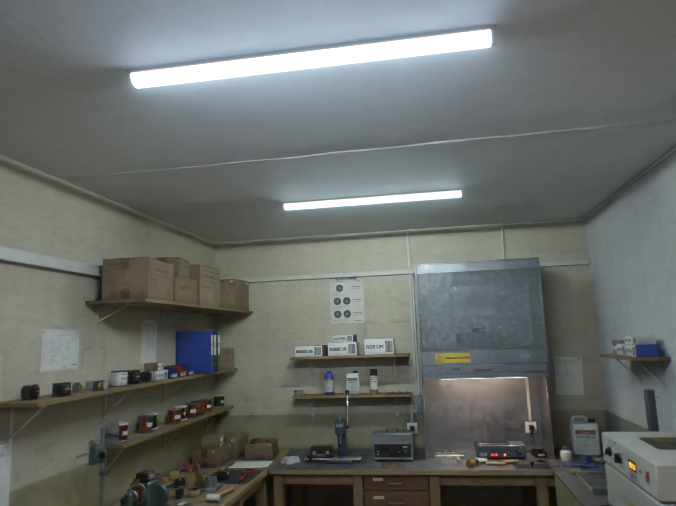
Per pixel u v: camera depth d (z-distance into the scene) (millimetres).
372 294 4777
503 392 4468
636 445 2221
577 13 1597
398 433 4147
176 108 2147
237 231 4619
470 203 3915
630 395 3749
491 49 1784
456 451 4366
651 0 1547
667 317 3077
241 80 1935
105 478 3234
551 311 4509
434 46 1676
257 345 4882
